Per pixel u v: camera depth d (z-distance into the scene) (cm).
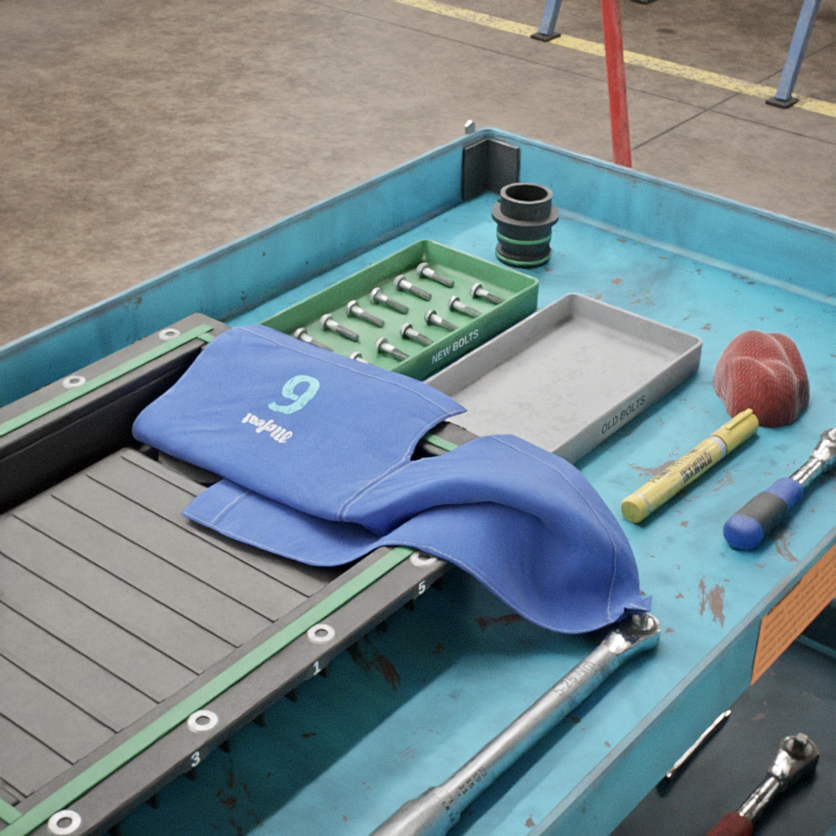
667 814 115.6
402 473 86.3
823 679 128.8
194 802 72.7
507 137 131.5
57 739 72.8
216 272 111.4
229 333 99.2
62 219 326.7
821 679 128.8
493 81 404.9
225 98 390.4
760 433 101.6
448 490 82.8
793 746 119.2
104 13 448.3
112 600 81.8
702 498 95.0
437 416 91.2
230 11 452.1
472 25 445.0
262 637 74.8
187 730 69.2
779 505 91.8
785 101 392.6
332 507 86.0
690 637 83.7
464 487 82.6
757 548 90.7
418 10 456.3
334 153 360.7
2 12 447.3
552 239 126.5
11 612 80.7
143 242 317.9
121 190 340.2
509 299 112.1
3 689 75.7
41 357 100.8
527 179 132.0
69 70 406.1
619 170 125.5
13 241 317.1
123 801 65.5
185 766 67.8
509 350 108.9
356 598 77.5
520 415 102.2
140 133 369.1
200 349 99.5
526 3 464.2
